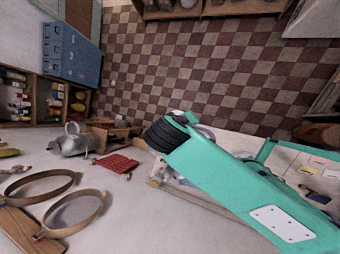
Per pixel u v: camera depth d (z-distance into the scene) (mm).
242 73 1250
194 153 108
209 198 685
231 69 1278
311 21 872
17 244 354
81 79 1602
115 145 1416
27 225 407
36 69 1398
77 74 1532
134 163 932
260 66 1189
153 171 848
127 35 1631
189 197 738
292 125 1178
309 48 1050
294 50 1086
